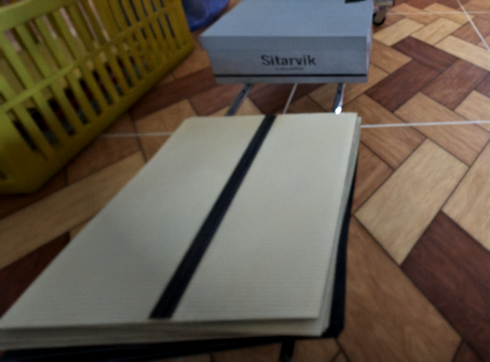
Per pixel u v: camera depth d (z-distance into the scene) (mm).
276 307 261
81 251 303
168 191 362
